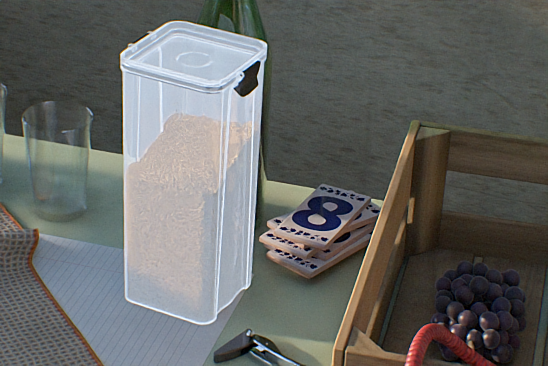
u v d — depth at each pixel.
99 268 1.514
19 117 2.479
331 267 1.537
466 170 1.517
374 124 2.316
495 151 1.501
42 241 1.553
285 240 1.521
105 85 2.410
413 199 1.514
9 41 2.420
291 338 1.427
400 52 2.253
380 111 2.304
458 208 2.342
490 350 1.385
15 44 2.420
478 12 2.194
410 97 2.281
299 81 2.317
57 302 1.459
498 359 1.375
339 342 1.177
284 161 2.386
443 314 1.401
